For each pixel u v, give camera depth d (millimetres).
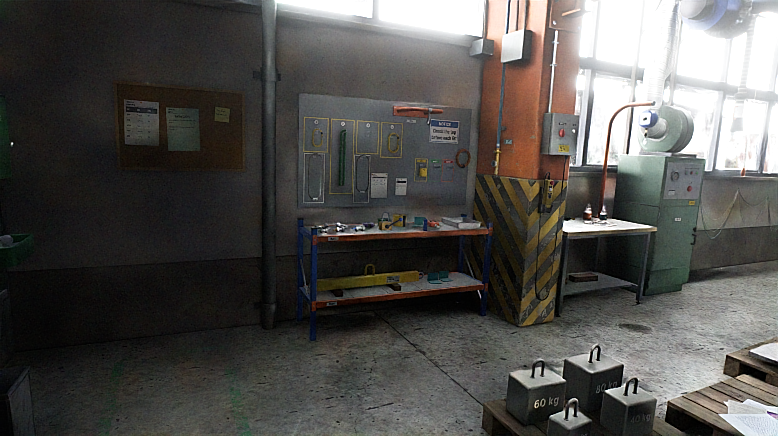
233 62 3303
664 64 4653
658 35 4687
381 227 3628
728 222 6322
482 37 4137
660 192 4676
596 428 2234
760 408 2463
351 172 3809
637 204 4918
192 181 3317
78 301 3128
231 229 3489
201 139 3283
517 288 3865
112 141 3062
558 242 3908
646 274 4845
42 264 3003
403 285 3916
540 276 3882
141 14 3013
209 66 3240
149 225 3242
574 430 1995
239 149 3405
